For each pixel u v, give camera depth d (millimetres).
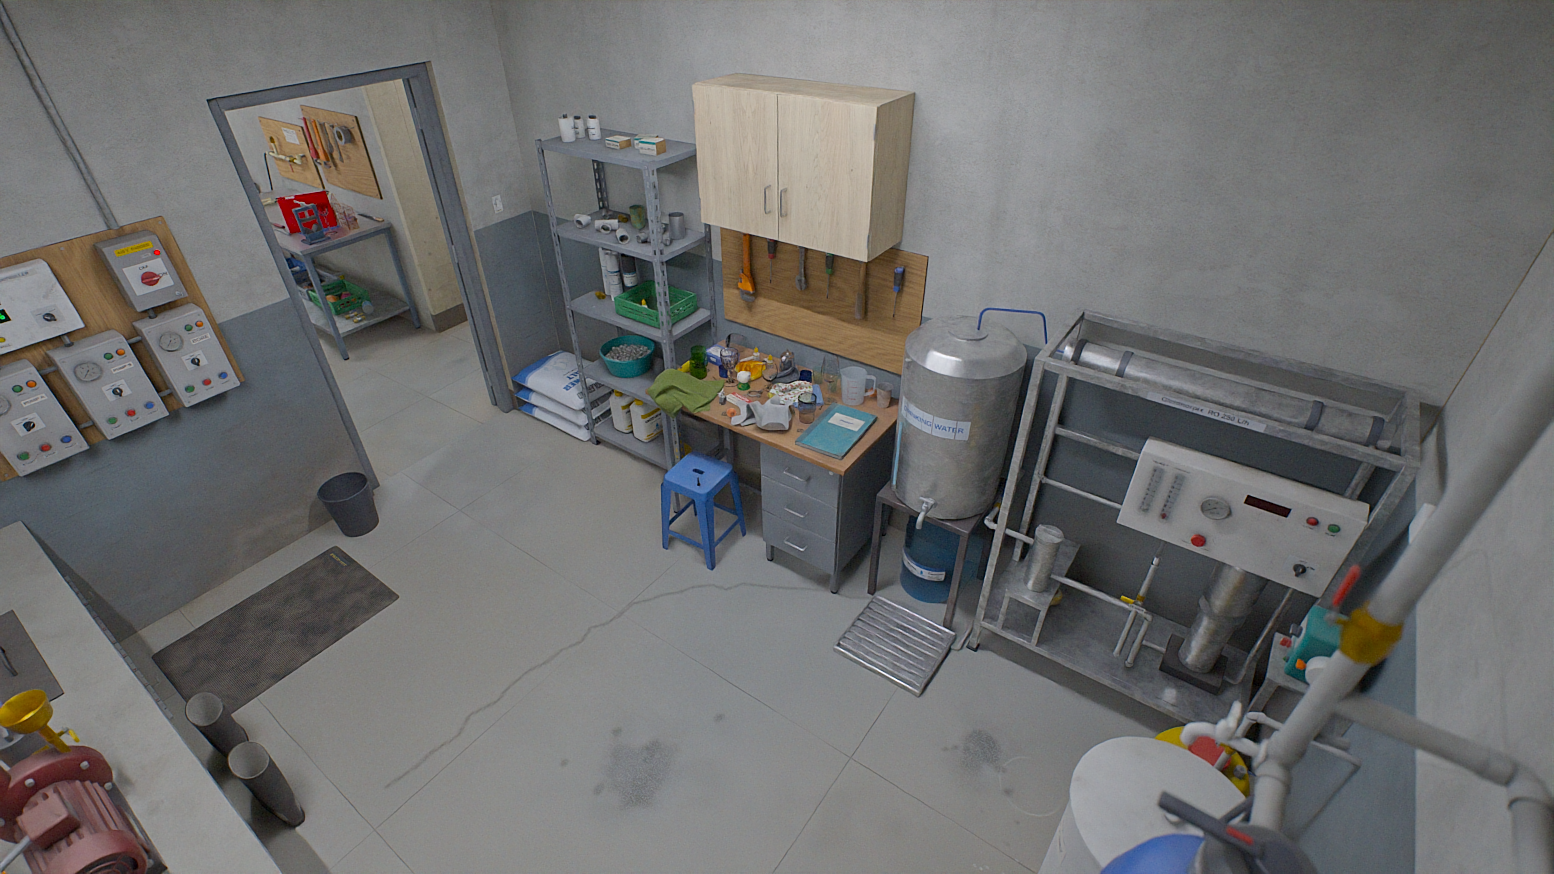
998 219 2593
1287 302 2181
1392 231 1953
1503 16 1643
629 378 3951
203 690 2959
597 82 3414
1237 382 2267
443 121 3617
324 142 5152
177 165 2789
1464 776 1194
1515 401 750
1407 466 1784
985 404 2521
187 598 3349
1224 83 2016
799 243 2824
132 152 2667
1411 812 1320
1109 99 2203
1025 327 2732
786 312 3393
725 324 3693
